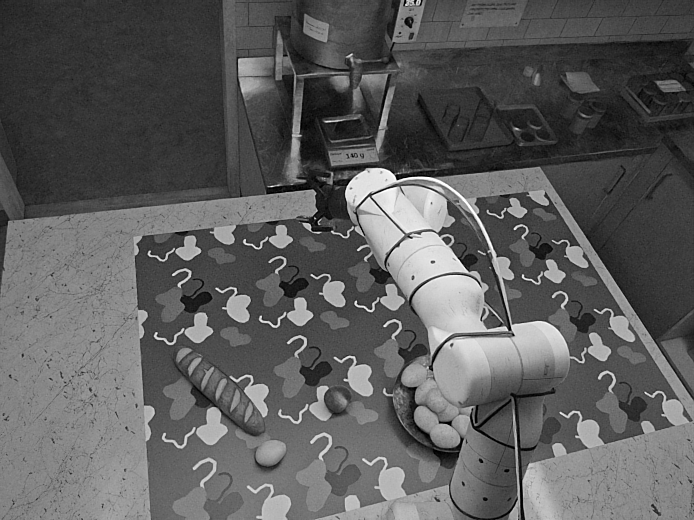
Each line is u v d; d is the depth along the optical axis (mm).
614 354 1724
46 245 1693
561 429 1548
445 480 1421
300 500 1346
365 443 1452
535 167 2219
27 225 1729
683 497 1477
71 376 1458
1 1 3812
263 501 1334
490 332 779
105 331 1548
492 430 820
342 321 1667
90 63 3534
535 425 820
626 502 1448
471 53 2613
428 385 1506
